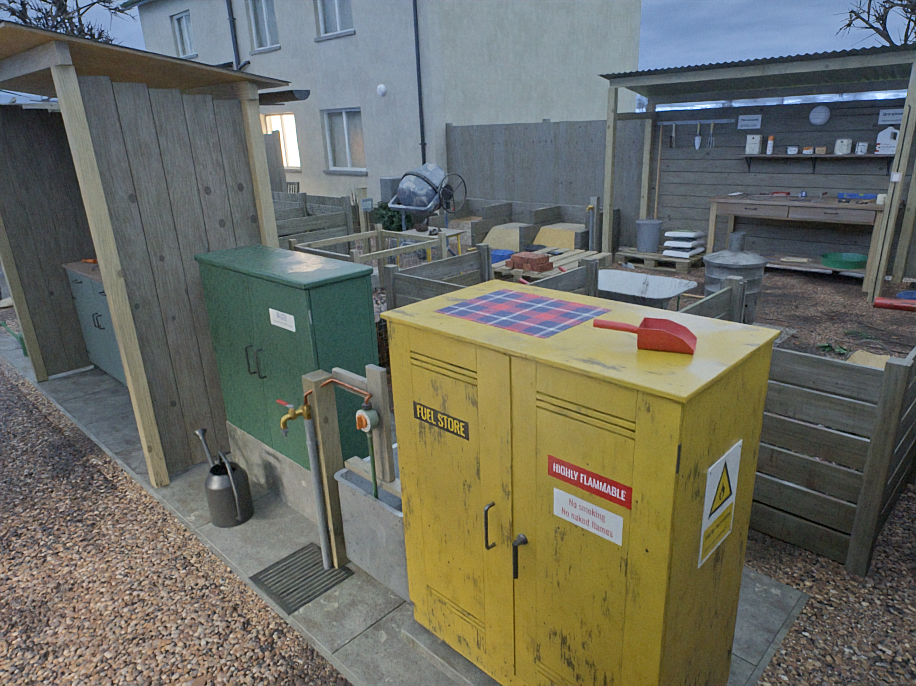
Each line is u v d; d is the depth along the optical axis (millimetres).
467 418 1785
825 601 2482
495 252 8148
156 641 2418
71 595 2681
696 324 1697
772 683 2139
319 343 2664
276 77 13674
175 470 3567
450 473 1912
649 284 5090
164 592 2672
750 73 6397
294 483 3135
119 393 4762
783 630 2352
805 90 6916
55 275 4979
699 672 1776
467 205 10803
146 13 17117
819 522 2681
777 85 7087
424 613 2275
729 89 7465
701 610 1672
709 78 6682
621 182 8905
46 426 4268
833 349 5020
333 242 5364
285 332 2771
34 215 4799
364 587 2647
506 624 1911
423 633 2324
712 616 1755
